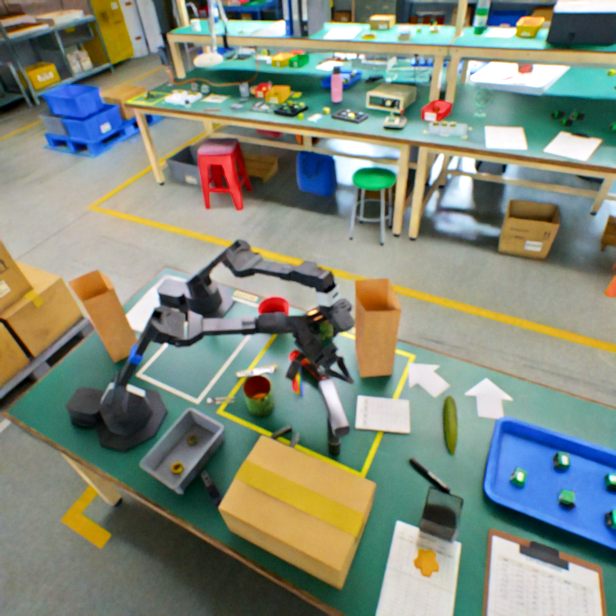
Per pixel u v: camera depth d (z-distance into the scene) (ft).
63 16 20.016
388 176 9.300
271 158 12.803
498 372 4.286
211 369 4.570
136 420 3.954
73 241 11.123
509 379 4.217
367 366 4.254
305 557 2.876
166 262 10.159
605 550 3.108
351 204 11.437
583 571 3.010
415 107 9.536
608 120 8.365
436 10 23.195
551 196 11.075
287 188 12.304
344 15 24.365
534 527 3.247
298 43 10.268
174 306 5.270
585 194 10.142
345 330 3.593
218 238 10.720
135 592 5.282
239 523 3.081
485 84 10.093
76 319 8.196
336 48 9.938
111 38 22.677
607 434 3.738
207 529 3.402
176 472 3.705
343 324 3.568
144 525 5.853
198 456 3.639
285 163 13.470
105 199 12.638
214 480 3.689
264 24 11.610
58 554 5.660
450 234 10.173
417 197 9.274
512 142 7.945
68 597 5.295
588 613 2.842
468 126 8.605
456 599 2.956
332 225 10.780
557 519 3.269
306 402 4.194
